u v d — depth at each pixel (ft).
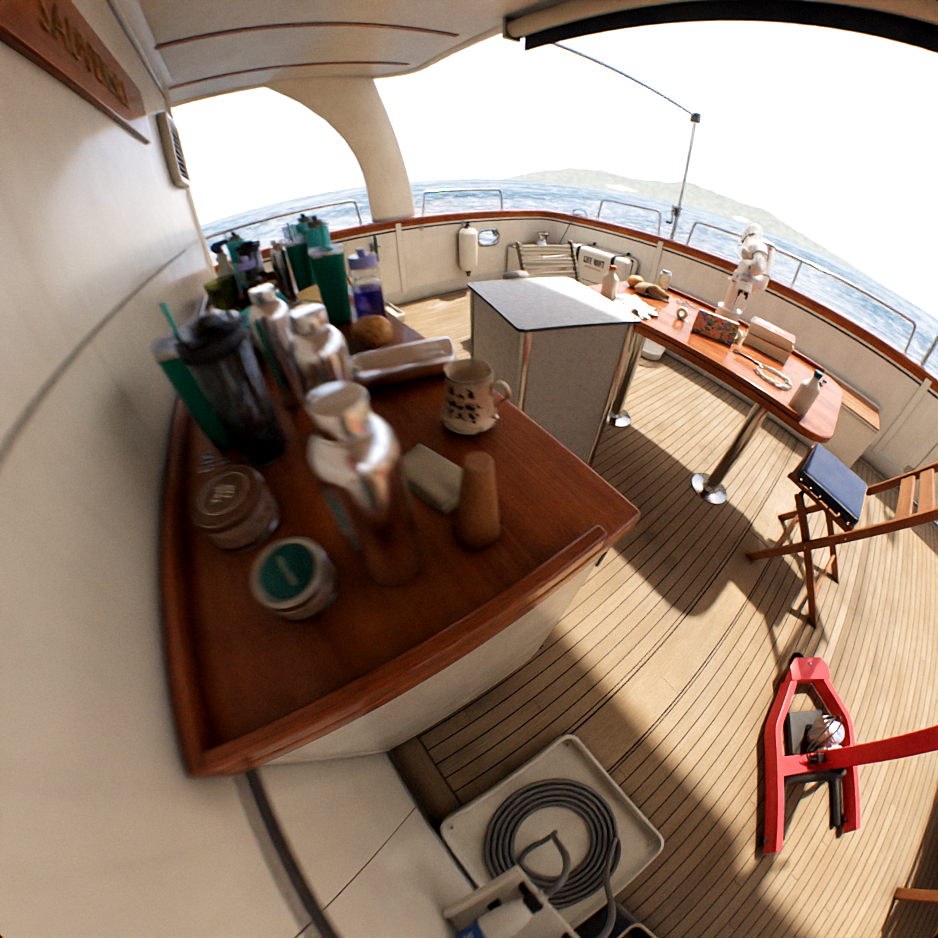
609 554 4.389
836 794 1.633
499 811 2.274
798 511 3.315
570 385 3.372
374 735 1.549
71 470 0.662
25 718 0.229
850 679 2.591
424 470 1.416
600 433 4.078
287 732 0.683
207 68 2.564
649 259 9.092
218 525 1.047
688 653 3.345
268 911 0.395
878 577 3.512
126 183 1.316
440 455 1.497
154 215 1.943
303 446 1.608
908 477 2.399
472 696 2.709
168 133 2.339
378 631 1.002
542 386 3.266
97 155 0.868
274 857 0.591
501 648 1.661
